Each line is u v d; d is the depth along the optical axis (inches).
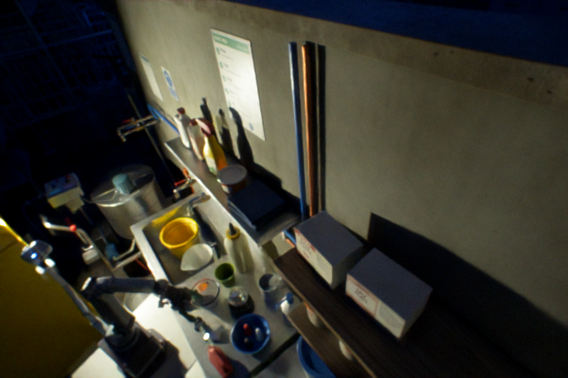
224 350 56.55
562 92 13.68
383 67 21.54
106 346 54.01
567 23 17.18
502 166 18.03
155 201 101.12
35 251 52.01
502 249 20.56
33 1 154.15
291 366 52.78
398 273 26.21
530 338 22.12
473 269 23.36
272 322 59.75
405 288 25.11
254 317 58.93
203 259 83.09
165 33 55.51
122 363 51.59
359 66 23.23
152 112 94.98
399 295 24.70
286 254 33.99
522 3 111.76
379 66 21.77
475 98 17.49
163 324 64.82
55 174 166.68
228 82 43.19
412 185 24.47
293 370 52.28
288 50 29.24
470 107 17.95
